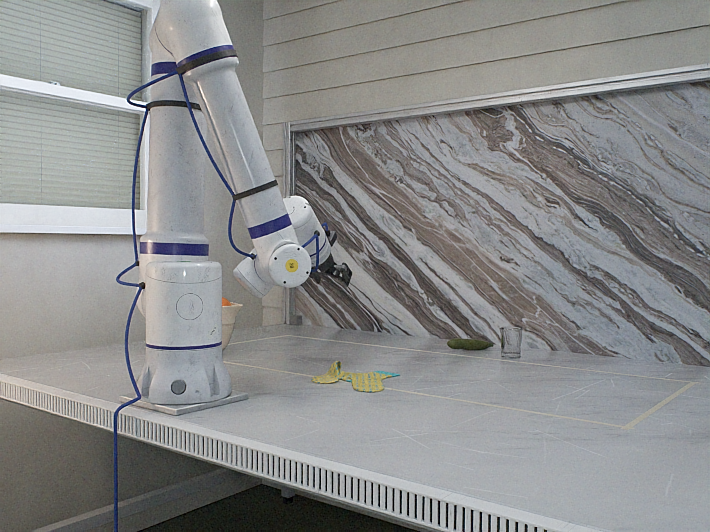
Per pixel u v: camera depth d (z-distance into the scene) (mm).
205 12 1445
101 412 1440
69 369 1837
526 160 2257
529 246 2258
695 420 1347
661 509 894
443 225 2455
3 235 2171
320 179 2803
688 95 1954
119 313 2510
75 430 2384
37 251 2260
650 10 2080
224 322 2038
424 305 2511
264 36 3044
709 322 1935
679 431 1267
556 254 2202
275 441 1187
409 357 2065
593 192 2125
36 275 2260
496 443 1184
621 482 994
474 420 1336
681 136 1968
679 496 941
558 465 1069
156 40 1567
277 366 1901
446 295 2454
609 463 1080
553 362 1995
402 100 2616
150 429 1337
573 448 1158
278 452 1135
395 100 2635
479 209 2366
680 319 1981
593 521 854
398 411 1404
